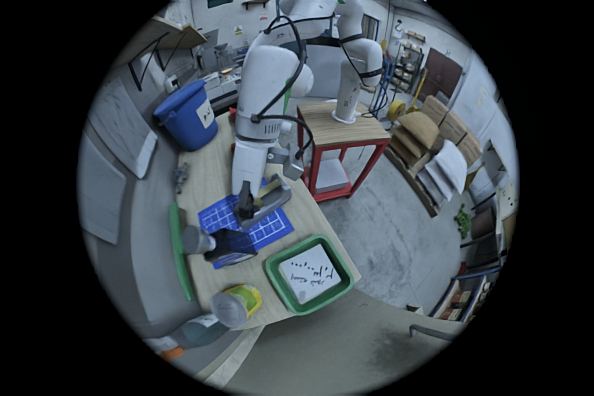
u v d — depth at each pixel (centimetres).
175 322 9.4
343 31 23.3
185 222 31.0
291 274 26.0
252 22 126.4
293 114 191.9
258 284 25.4
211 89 54.3
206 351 8.4
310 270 26.4
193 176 40.7
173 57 38.7
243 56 177.6
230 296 16.2
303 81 18.3
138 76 13.2
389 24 156.1
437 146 124.7
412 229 103.3
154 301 8.7
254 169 19.8
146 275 11.2
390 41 222.3
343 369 6.3
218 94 59.2
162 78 31.8
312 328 27.0
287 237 31.3
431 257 84.0
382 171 138.5
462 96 68.2
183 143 41.8
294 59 12.6
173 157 42.7
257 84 13.3
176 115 30.3
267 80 13.2
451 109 103.9
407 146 113.9
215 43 96.9
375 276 86.3
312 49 142.3
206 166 42.7
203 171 41.6
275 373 7.2
